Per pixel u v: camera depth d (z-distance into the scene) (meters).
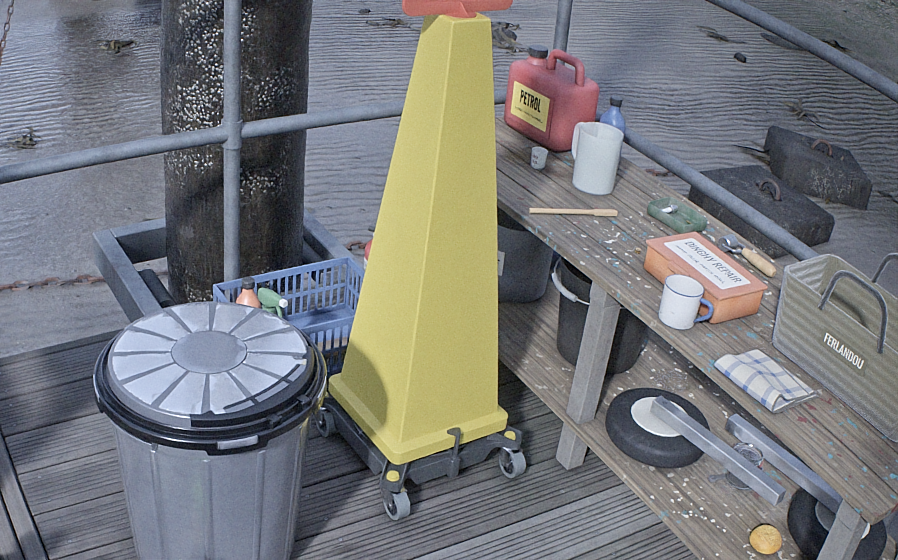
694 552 2.053
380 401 2.300
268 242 3.013
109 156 2.443
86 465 2.408
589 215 2.356
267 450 1.864
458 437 2.287
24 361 2.725
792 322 1.880
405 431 2.252
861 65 1.874
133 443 1.873
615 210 2.361
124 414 1.829
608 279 2.123
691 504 2.152
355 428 2.401
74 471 2.390
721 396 2.467
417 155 1.997
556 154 2.631
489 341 2.241
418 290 2.087
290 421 1.829
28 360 2.729
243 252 3.004
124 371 1.877
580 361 2.293
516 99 2.686
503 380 2.723
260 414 1.805
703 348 1.934
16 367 2.703
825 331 1.803
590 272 2.156
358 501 2.343
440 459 2.324
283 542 2.086
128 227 3.405
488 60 1.885
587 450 2.506
